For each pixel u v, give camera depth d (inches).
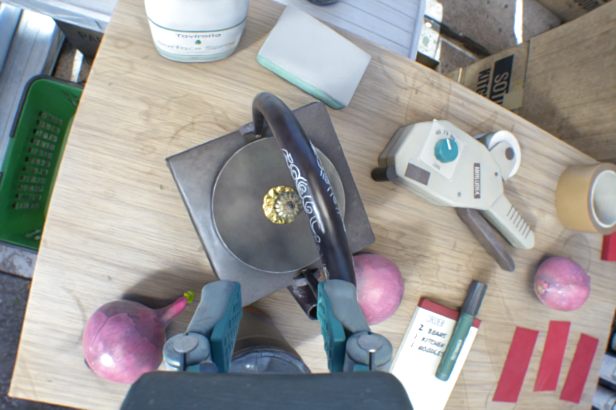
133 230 12.38
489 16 52.40
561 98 24.81
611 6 22.21
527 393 17.98
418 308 15.41
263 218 9.37
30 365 11.41
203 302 4.41
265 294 9.85
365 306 11.91
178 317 12.86
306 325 14.20
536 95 27.28
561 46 25.61
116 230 12.22
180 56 11.91
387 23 26.93
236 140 9.47
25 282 35.98
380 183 14.91
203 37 10.50
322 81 13.03
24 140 28.97
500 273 16.96
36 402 36.34
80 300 11.90
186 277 12.92
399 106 15.09
